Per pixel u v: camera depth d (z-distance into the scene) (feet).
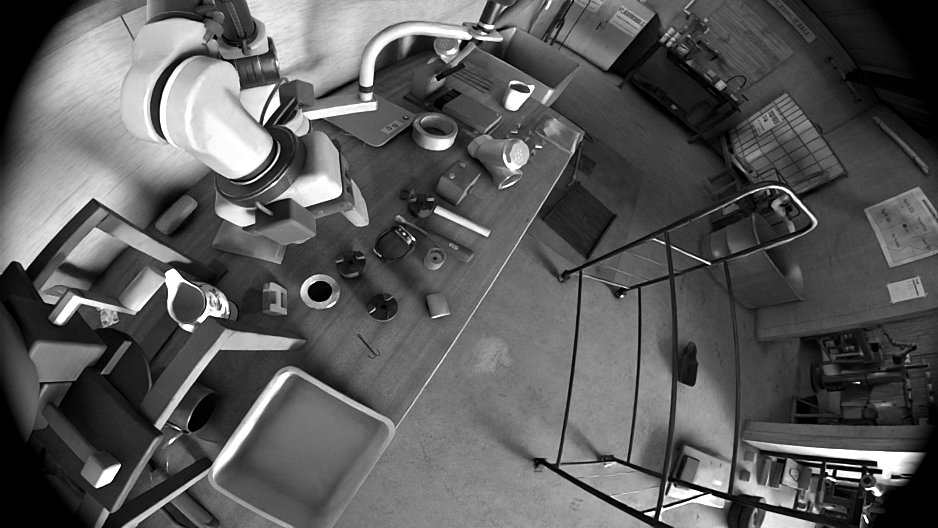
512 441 4.211
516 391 4.574
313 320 1.488
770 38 6.681
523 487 3.928
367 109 1.648
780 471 5.359
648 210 7.688
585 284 5.876
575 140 2.851
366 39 1.936
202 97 0.290
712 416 5.765
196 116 0.296
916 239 3.596
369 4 1.626
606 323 5.687
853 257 5.448
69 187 0.699
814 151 6.698
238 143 0.403
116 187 0.957
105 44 0.511
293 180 0.532
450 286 1.832
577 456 4.410
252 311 1.384
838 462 3.700
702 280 7.463
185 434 0.997
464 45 3.425
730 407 6.101
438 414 4.055
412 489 3.460
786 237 2.824
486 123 2.356
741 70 8.429
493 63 3.334
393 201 1.927
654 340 5.966
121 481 0.319
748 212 7.802
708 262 3.956
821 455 4.119
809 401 7.038
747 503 1.974
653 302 6.382
